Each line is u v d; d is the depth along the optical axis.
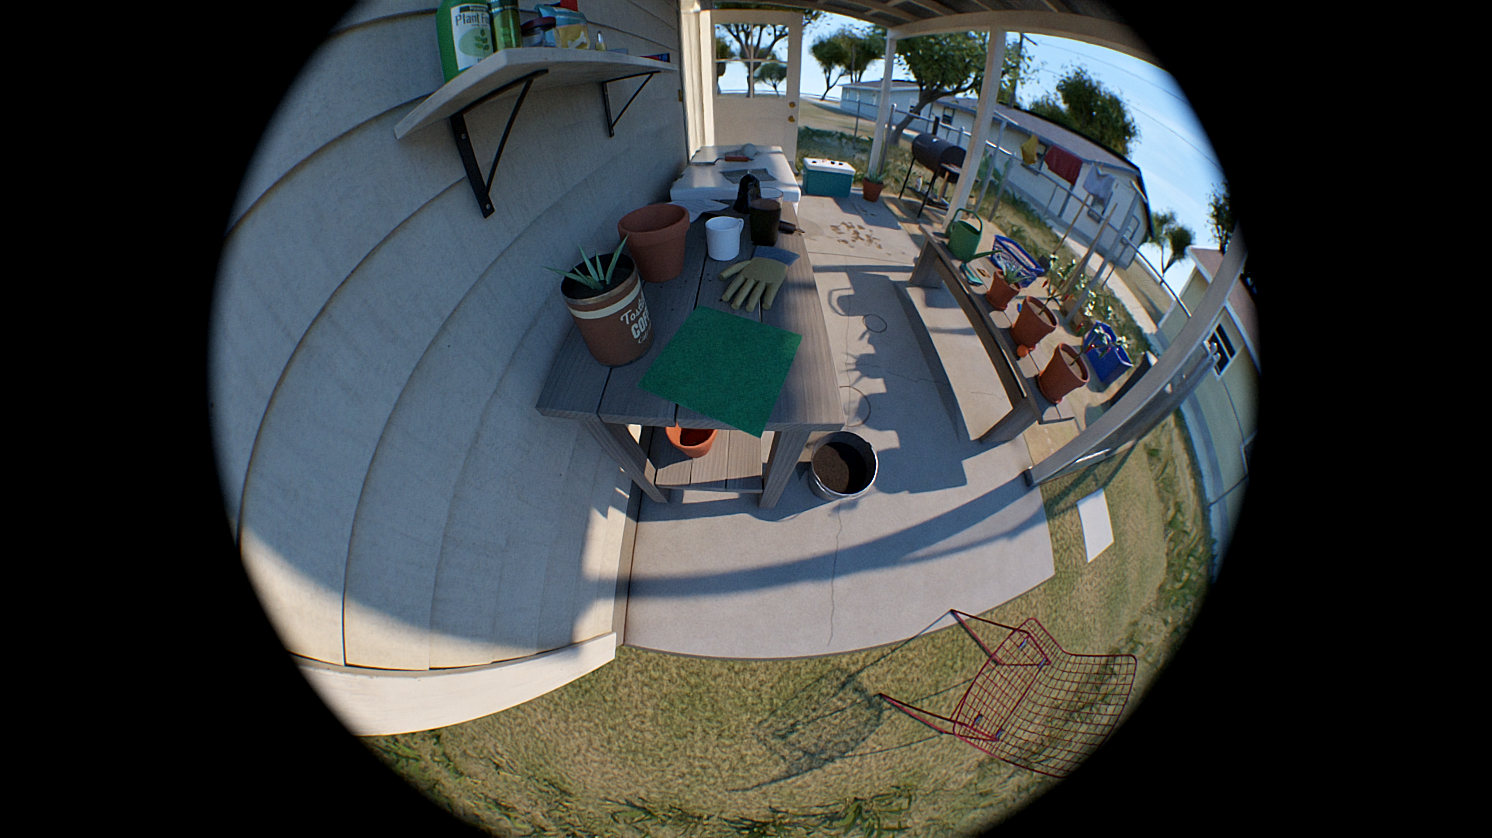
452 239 0.278
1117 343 0.495
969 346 1.653
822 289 1.966
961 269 1.433
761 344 0.550
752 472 0.955
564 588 0.528
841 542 1.024
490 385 0.390
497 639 0.275
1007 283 1.131
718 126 2.160
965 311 1.547
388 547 0.150
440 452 0.276
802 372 0.514
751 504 1.139
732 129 2.184
